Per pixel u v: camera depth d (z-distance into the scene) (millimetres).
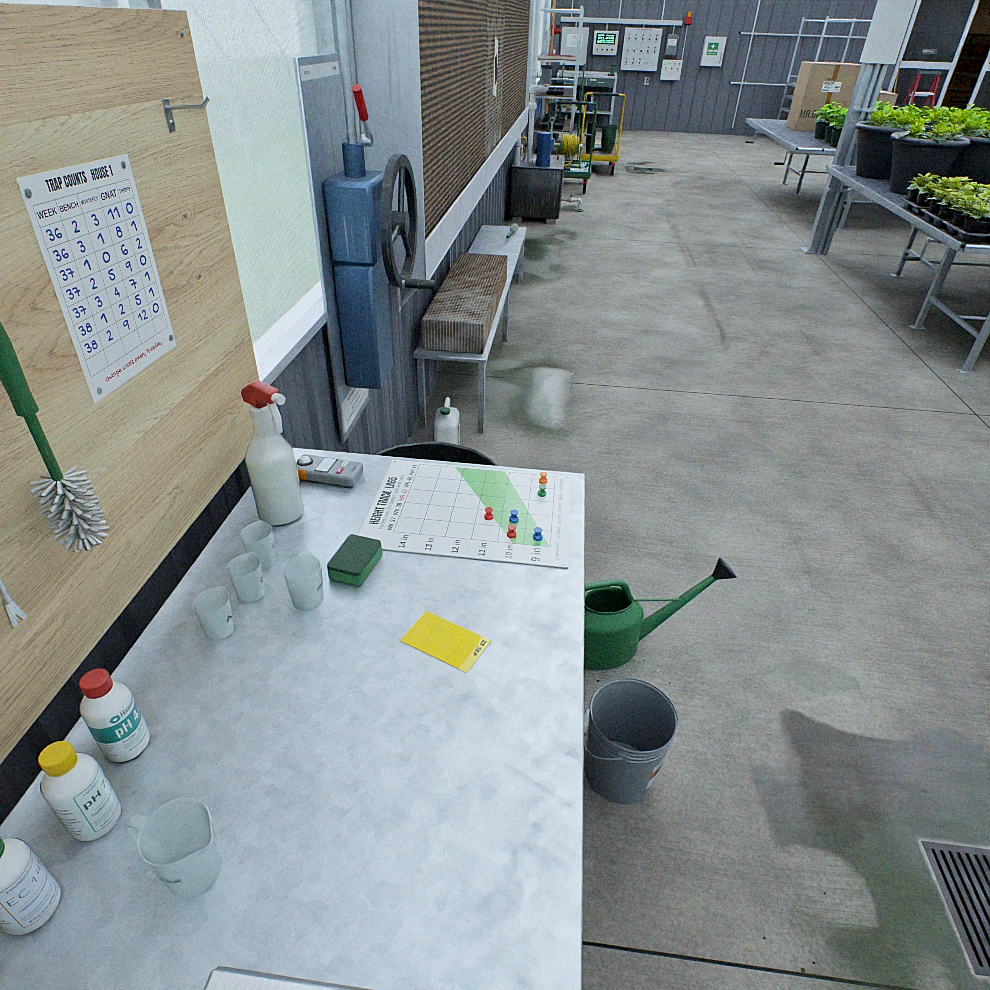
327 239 1850
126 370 946
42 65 750
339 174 1839
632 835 1696
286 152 1677
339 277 1916
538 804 825
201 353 1142
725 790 1803
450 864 763
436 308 3166
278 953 686
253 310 1578
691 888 1595
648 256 6011
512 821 807
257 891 734
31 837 775
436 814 811
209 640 1026
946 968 1473
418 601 1107
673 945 1495
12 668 788
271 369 1589
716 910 1557
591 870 1622
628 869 1627
